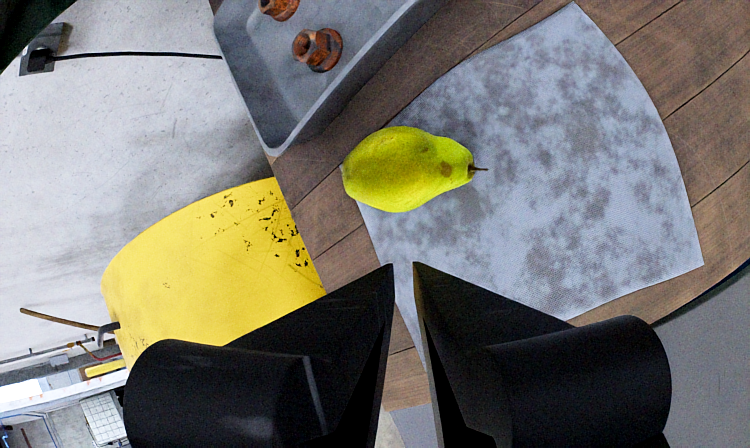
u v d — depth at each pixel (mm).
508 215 252
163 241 701
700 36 120
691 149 153
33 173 593
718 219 144
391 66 292
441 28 256
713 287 201
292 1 337
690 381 202
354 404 70
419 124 285
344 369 51
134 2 425
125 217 1065
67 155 643
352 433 65
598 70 187
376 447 1682
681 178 161
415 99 283
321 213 370
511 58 226
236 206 743
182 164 995
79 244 1017
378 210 324
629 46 167
